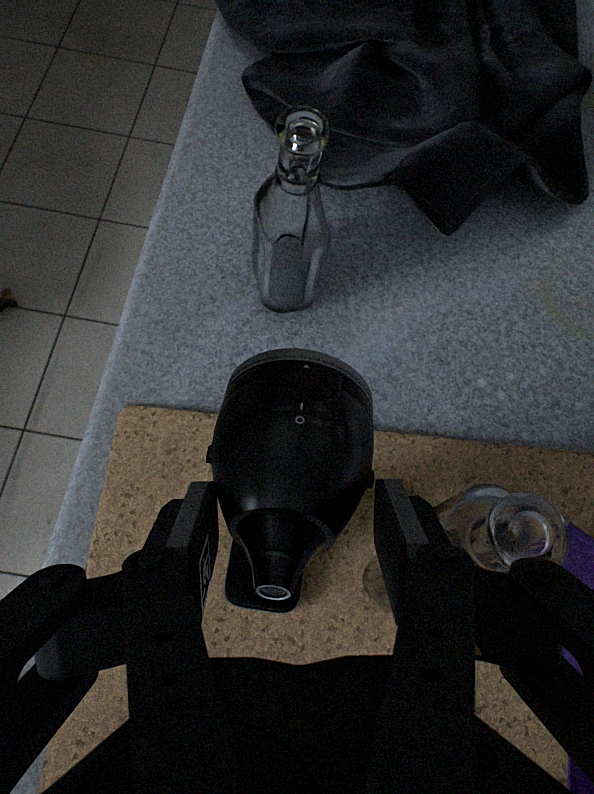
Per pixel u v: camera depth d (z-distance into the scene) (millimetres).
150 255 386
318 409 147
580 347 389
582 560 327
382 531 148
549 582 108
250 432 145
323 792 69
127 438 332
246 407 150
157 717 72
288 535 138
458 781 61
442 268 404
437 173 359
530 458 351
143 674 80
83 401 1276
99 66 1675
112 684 284
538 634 108
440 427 357
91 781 71
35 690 108
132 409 339
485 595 112
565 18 520
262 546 138
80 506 319
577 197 426
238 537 150
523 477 345
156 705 75
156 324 367
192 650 85
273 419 144
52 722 103
